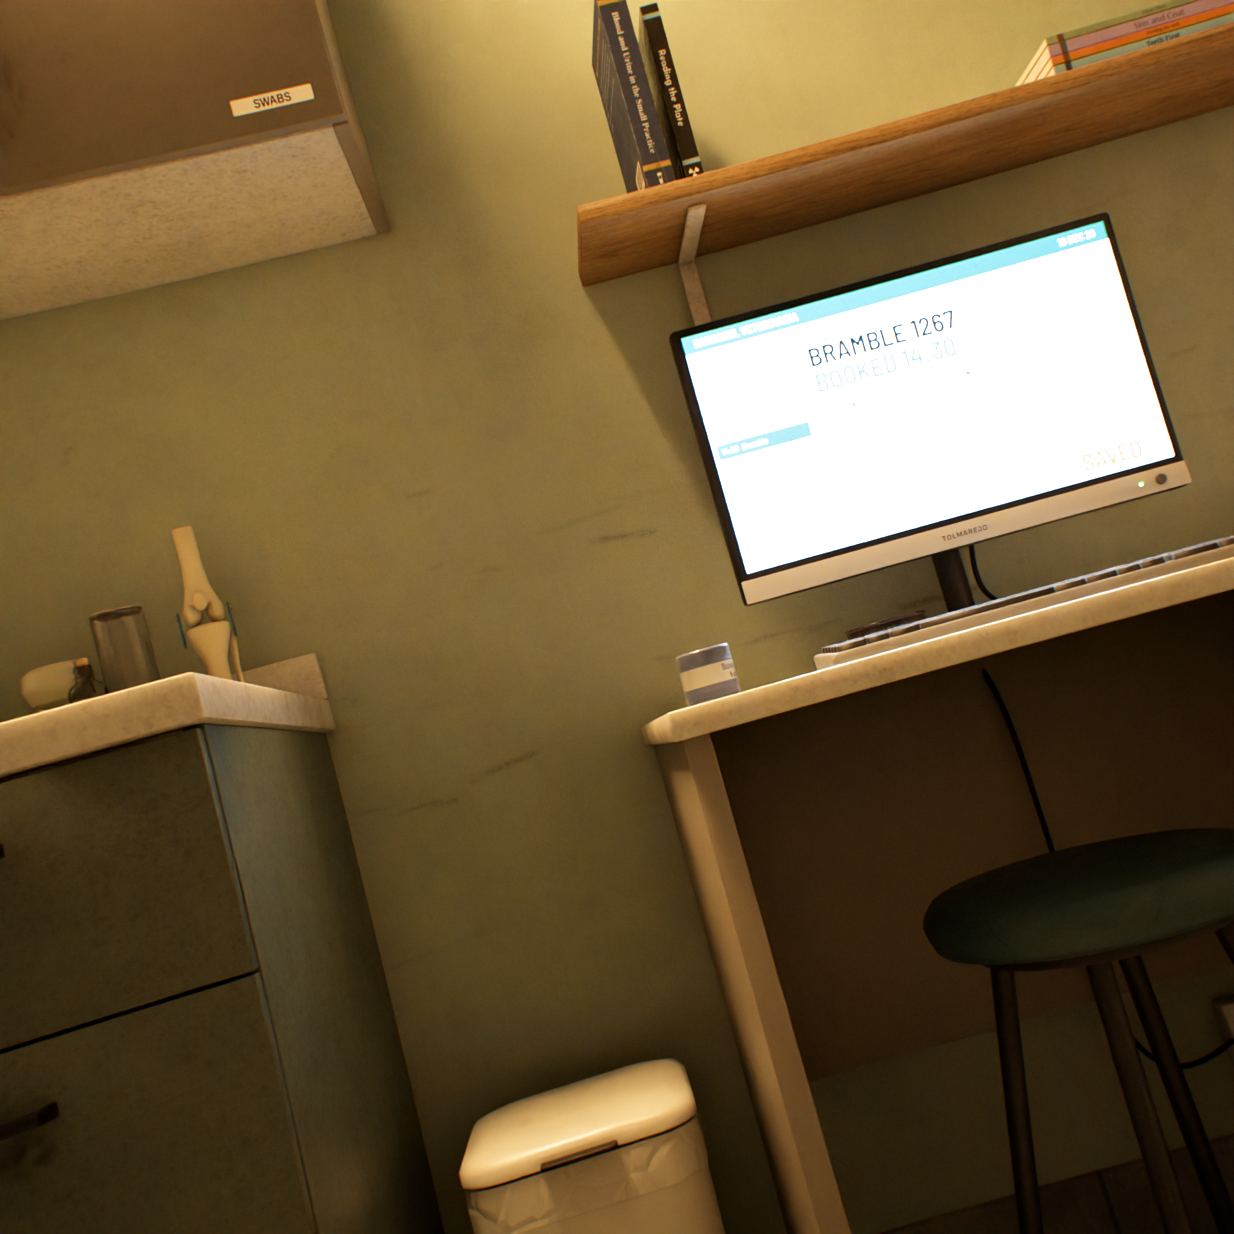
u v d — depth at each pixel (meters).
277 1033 1.204
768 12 1.910
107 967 1.183
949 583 1.751
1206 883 1.242
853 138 1.667
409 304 1.852
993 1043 1.785
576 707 1.807
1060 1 1.926
